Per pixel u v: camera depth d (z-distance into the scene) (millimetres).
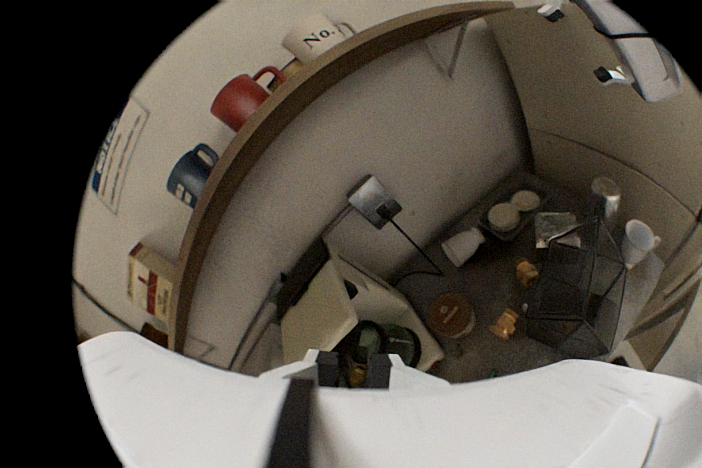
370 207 443
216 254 338
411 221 583
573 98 207
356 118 323
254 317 500
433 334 509
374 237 561
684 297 200
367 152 391
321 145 332
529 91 288
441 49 245
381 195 435
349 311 244
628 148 179
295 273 365
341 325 237
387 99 316
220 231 316
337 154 363
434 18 95
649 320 411
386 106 328
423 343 468
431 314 433
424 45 229
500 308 445
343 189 427
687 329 135
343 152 366
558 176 469
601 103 157
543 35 105
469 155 504
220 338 478
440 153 467
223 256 354
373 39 107
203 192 131
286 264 476
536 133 404
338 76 200
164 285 191
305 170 352
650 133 100
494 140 494
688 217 106
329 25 86
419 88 318
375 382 76
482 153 514
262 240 398
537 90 267
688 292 179
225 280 392
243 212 329
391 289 518
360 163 402
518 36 146
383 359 84
